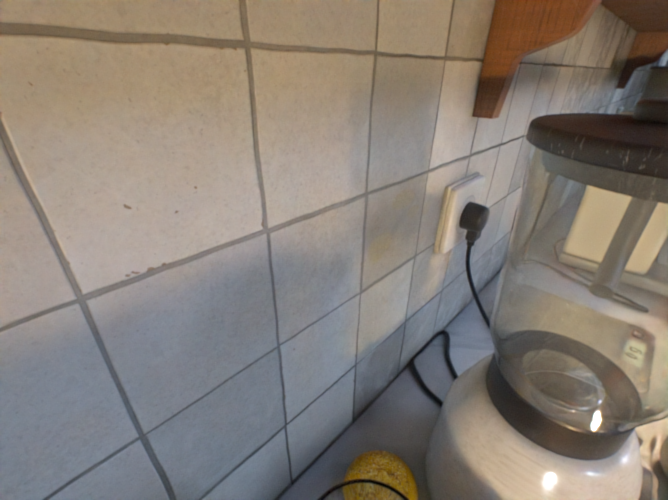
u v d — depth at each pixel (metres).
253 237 0.205
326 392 0.346
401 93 0.264
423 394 0.460
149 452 0.204
